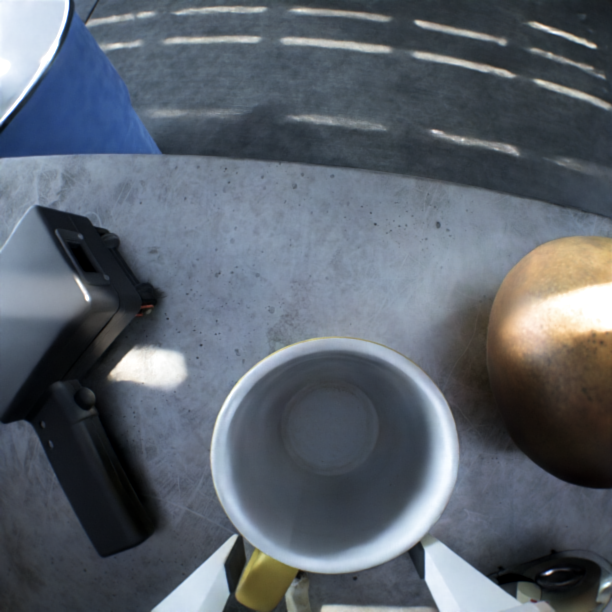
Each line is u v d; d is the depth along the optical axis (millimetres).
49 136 578
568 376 162
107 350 265
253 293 270
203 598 116
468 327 266
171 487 252
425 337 266
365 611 239
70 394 231
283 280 271
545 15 1296
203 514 250
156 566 244
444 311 268
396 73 1238
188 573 243
